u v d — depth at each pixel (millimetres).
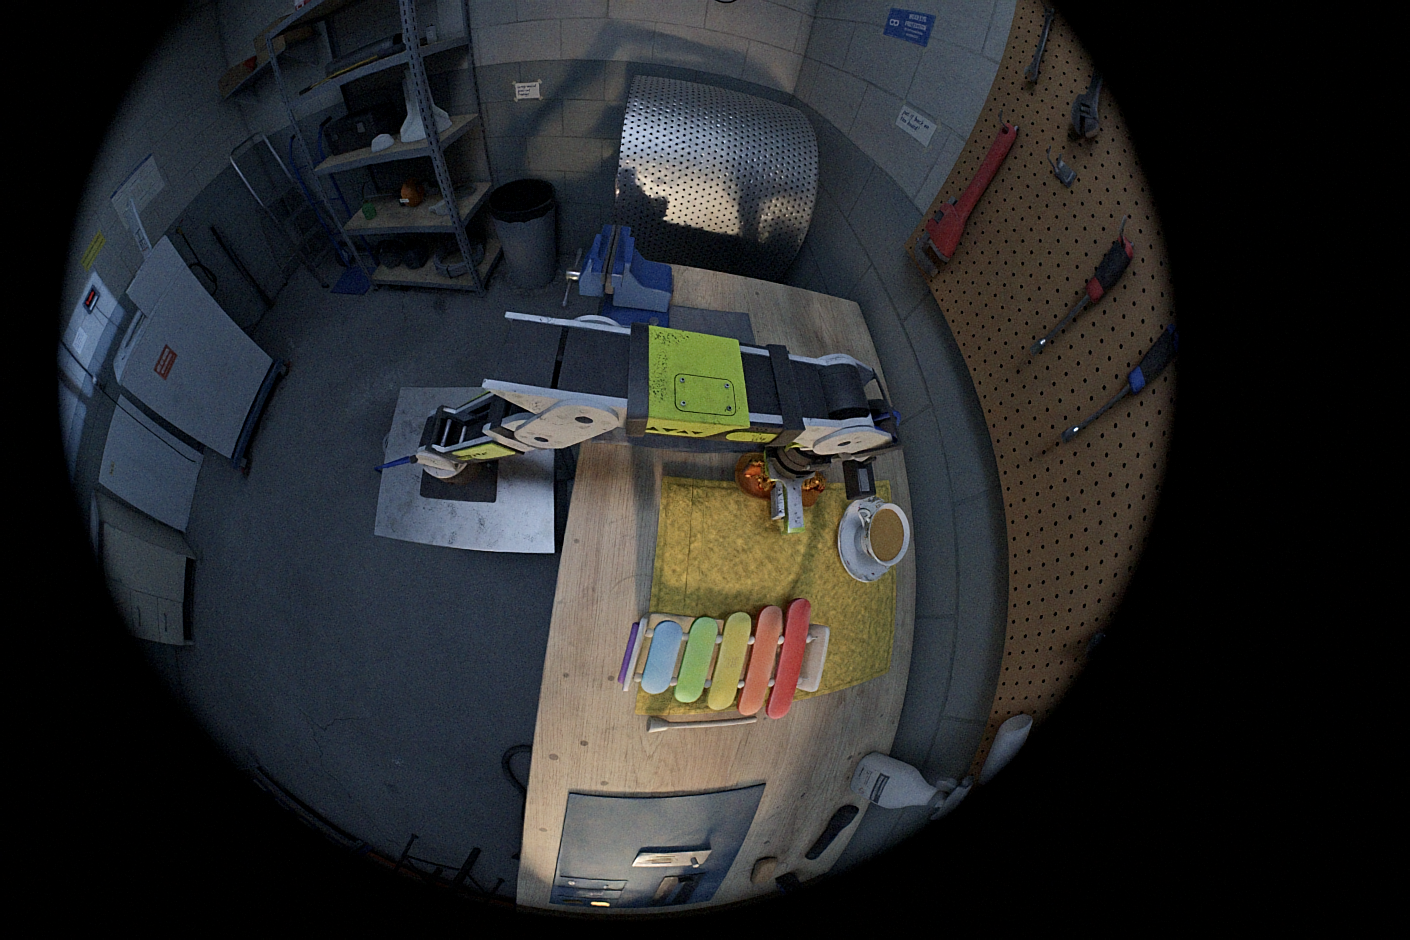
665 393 201
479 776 503
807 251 1009
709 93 731
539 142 1426
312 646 678
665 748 235
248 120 928
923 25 254
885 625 310
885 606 330
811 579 373
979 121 231
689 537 416
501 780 510
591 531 419
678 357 217
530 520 488
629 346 220
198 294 707
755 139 709
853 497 293
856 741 185
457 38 857
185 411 648
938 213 370
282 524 974
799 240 821
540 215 1464
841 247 798
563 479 1186
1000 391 267
